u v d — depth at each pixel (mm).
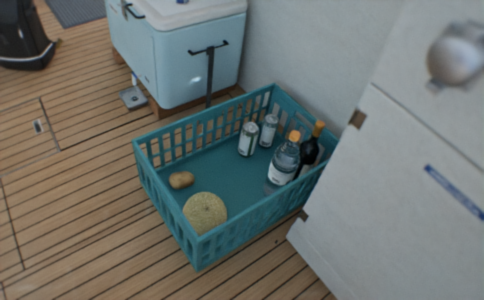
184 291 913
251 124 1167
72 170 1149
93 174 1148
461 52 365
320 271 951
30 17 1314
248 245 1029
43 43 1463
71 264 924
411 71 470
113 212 1057
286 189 898
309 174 938
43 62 1487
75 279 896
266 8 1173
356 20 876
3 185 1073
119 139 1269
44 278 885
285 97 1180
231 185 1162
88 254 952
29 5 1278
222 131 1226
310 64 1110
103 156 1206
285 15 1107
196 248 812
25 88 1423
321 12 970
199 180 1163
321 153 1257
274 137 1243
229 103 1119
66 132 1267
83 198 1079
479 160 429
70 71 1531
